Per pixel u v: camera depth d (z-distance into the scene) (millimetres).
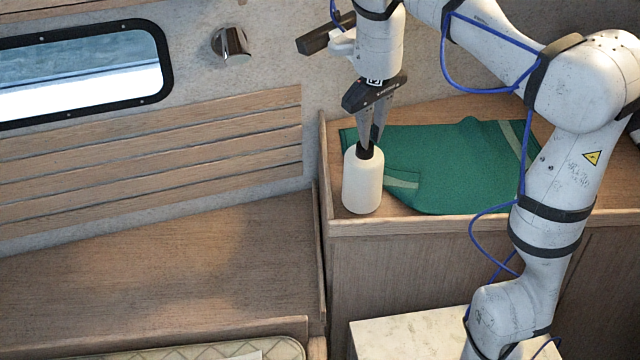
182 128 1291
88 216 1373
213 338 1232
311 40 990
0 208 1284
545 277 850
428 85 1432
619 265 1282
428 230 1158
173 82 1209
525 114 1425
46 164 1245
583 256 1253
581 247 1232
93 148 1254
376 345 1225
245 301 1299
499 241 1205
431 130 1375
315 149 1459
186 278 1341
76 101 1202
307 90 1332
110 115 1222
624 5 1452
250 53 1108
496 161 1294
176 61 1186
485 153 1307
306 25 1221
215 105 1275
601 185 1260
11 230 1332
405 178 1256
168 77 1198
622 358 1563
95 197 1342
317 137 1435
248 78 1264
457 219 1141
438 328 1254
